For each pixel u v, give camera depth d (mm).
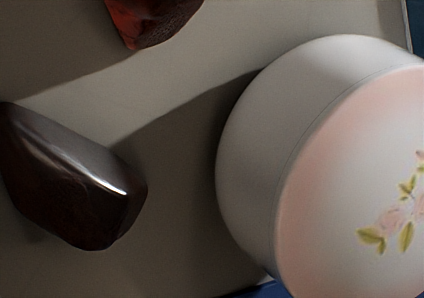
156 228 461
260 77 441
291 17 456
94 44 416
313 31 464
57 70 413
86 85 421
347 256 430
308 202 415
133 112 435
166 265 470
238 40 447
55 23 405
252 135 429
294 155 410
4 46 399
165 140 447
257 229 429
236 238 451
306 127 413
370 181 420
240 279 493
